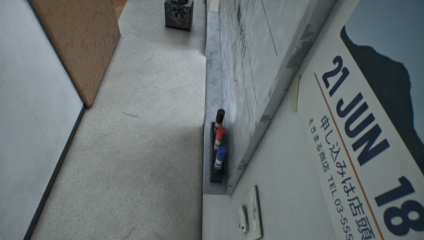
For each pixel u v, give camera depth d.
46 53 1.354
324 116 0.175
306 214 0.196
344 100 0.153
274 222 0.265
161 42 2.534
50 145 1.446
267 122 0.300
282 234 0.241
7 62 1.077
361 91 0.138
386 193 0.116
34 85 1.268
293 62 0.220
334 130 0.162
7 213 1.132
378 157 0.122
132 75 2.181
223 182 0.554
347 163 0.146
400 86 0.112
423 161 0.099
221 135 0.500
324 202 0.171
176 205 1.497
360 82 0.139
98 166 1.607
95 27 1.885
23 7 1.155
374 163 0.125
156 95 2.058
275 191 0.268
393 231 0.111
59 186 1.500
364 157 0.132
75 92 1.713
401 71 0.112
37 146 1.324
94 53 1.895
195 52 2.485
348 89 0.150
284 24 0.241
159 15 2.862
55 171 1.515
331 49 0.171
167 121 1.897
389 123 0.117
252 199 0.338
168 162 1.676
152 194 1.526
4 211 1.113
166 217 1.447
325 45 0.180
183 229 1.415
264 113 0.285
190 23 2.637
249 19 0.407
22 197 1.229
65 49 1.472
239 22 0.503
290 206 0.227
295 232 0.213
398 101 0.113
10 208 1.150
